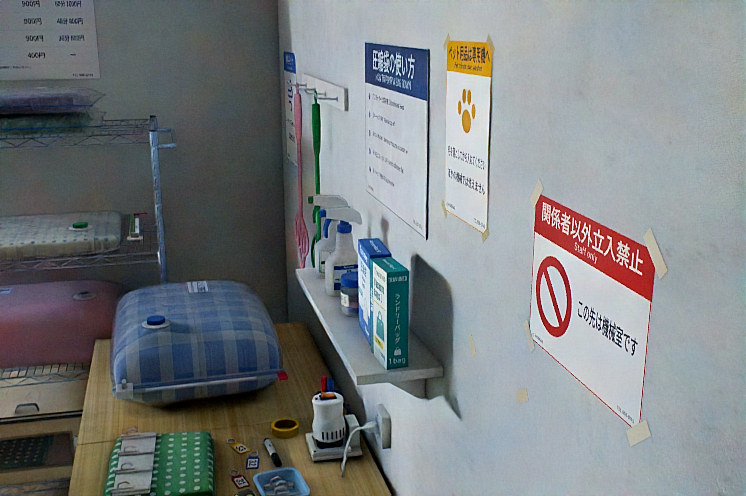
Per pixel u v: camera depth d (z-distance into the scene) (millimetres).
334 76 2435
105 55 3335
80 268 3518
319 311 1933
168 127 3460
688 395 851
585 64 1008
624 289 955
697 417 839
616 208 961
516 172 1226
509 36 1218
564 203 1086
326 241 2144
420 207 1686
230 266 3666
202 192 3558
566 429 1125
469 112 1391
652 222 892
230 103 3494
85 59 3318
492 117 1301
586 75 1008
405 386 1738
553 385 1155
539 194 1153
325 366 2801
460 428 1552
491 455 1405
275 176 3614
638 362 937
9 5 3209
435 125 1572
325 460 2208
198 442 2219
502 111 1261
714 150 785
